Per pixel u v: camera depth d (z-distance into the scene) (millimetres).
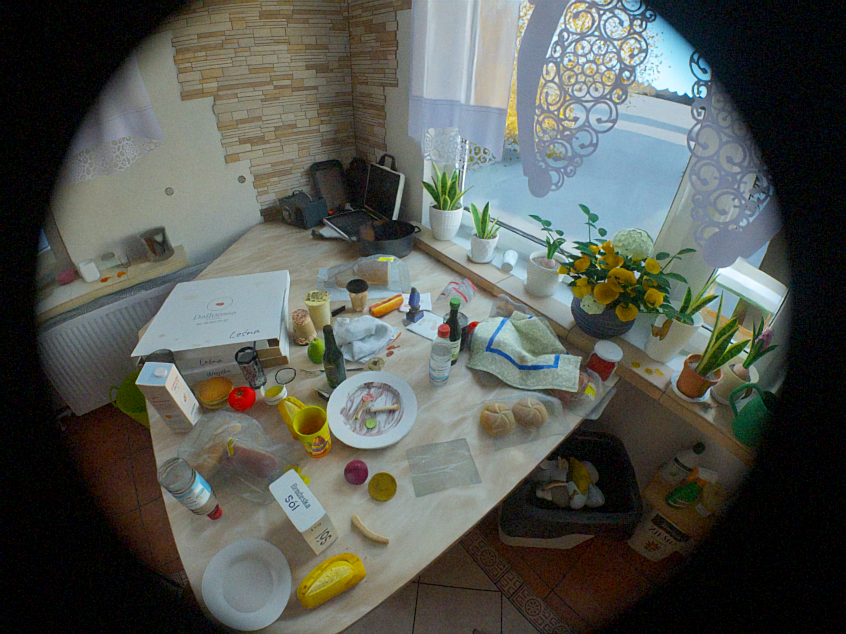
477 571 1223
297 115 1725
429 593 1159
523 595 1145
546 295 1266
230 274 1469
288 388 980
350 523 691
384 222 1689
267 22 1393
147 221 1529
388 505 726
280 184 1866
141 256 1587
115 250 1490
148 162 1406
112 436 1595
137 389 1692
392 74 1516
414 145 1606
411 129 1435
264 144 1701
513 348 1007
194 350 932
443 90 1200
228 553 608
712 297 835
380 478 766
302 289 1386
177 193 1559
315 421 821
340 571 577
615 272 940
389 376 986
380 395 951
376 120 1763
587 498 1067
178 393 781
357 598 576
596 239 1093
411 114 1397
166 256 1551
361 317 1164
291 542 652
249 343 965
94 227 1377
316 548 606
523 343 1120
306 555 634
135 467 1477
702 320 912
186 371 955
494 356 1004
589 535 1108
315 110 1769
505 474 787
